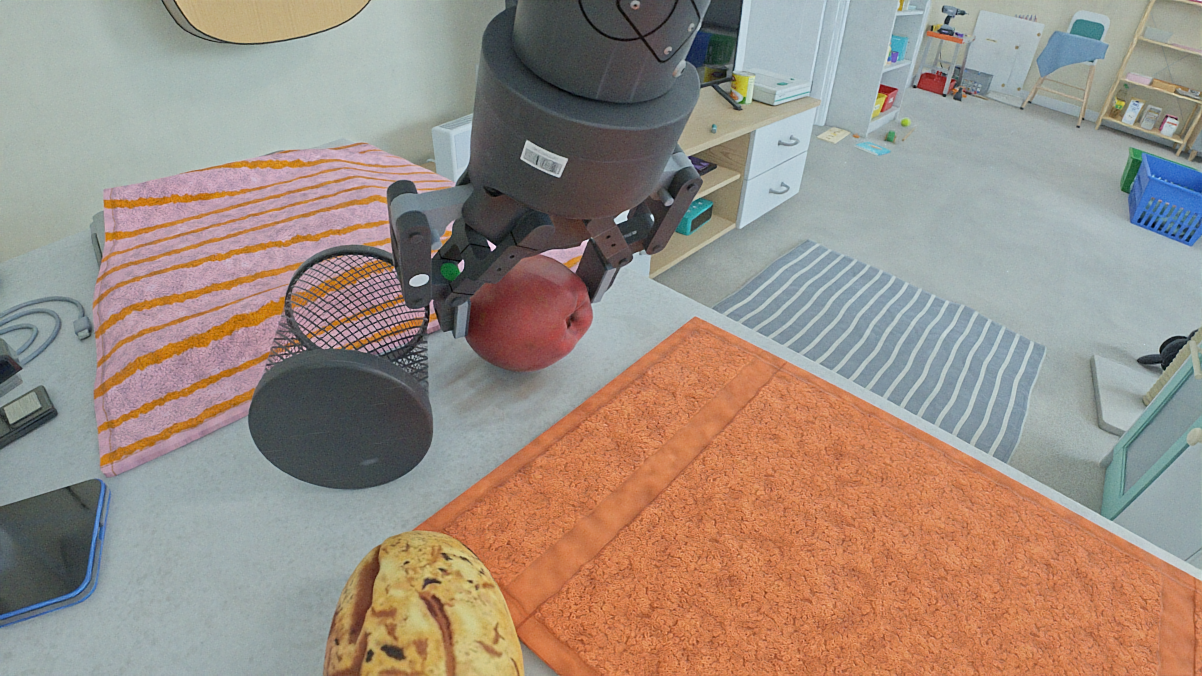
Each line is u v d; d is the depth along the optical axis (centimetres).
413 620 15.9
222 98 93.4
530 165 17.8
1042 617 20.2
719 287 173.8
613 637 20.6
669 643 20.4
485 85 16.9
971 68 460.8
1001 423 127.5
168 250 37.4
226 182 44.2
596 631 20.8
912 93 414.9
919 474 26.7
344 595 17.5
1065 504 25.3
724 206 189.0
